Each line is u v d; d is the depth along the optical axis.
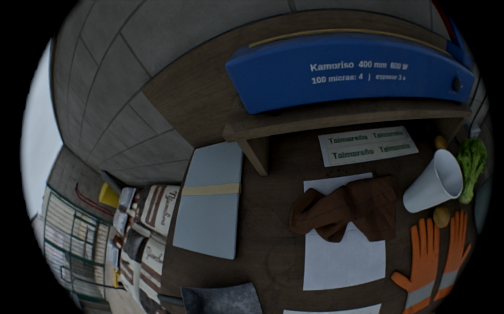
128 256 0.596
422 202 0.123
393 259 0.133
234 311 0.163
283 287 0.187
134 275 0.499
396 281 0.096
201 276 0.236
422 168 0.191
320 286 0.166
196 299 0.185
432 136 0.205
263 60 0.132
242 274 0.224
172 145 0.567
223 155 0.421
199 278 0.233
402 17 0.081
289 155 0.360
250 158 0.288
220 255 0.249
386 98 0.153
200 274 0.240
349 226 0.215
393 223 0.173
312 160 0.329
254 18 0.187
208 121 0.398
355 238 0.197
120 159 0.798
